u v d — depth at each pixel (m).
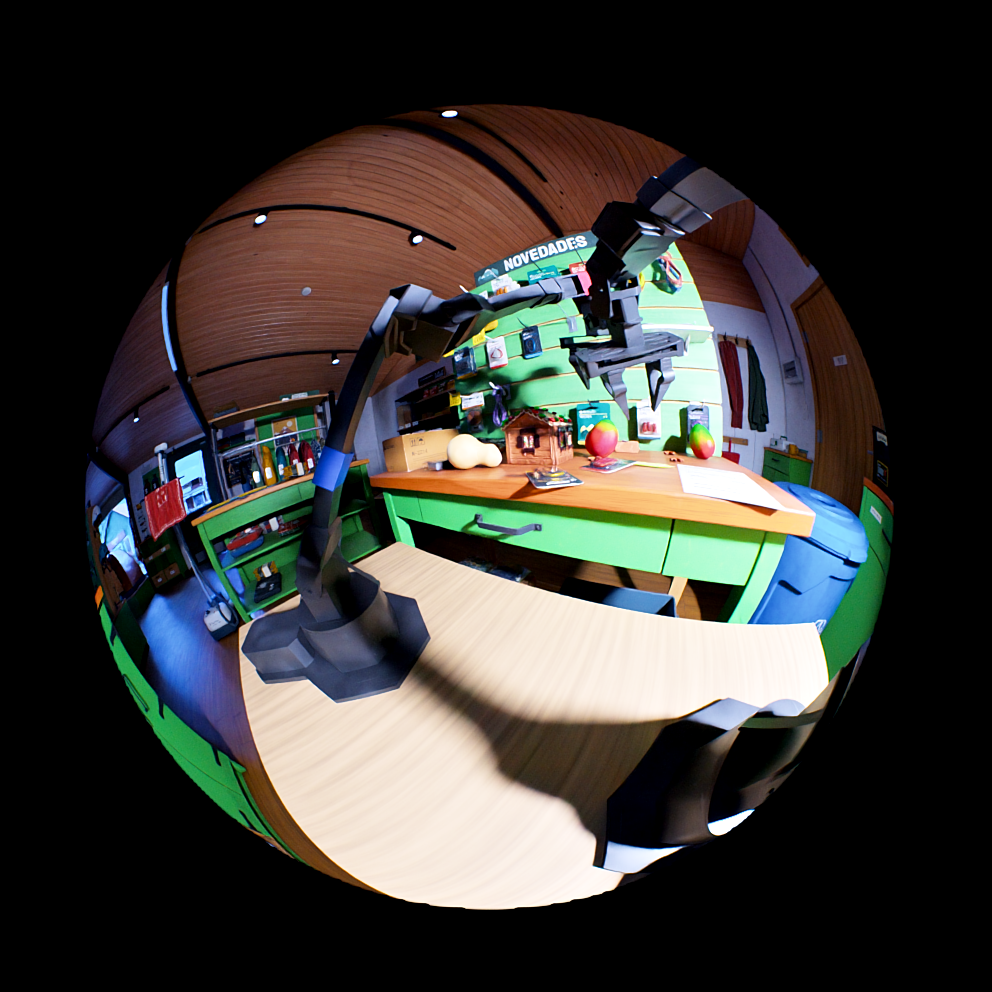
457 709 0.162
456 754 0.113
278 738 0.071
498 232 1.141
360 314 1.842
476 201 0.663
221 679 0.335
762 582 0.141
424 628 0.266
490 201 0.676
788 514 0.095
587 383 0.378
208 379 0.910
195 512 1.513
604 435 0.407
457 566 0.425
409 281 1.632
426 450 0.643
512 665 0.211
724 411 1.122
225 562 0.755
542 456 0.425
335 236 0.579
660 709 0.111
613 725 0.116
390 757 0.102
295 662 0.170
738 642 0.124
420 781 0.082
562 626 0.254
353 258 0.958
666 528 0.236
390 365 3.394
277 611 0.283
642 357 0.191
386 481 0.577
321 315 1.497
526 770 0.094
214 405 1.334
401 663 0.210
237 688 0.363
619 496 0.242
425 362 2.994
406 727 0.138
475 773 0.094
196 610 0.700
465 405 0.858
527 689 0.178
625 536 0.277
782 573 0.225
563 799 0.059
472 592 0.346
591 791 0.059
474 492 0.386
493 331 0.682
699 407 0.367
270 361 1.607
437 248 1.239
